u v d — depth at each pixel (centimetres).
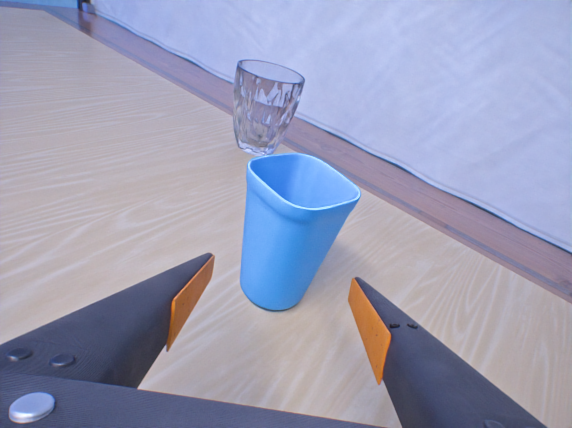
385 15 52.3
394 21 51.7
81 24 79.6
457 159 51.7
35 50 59.7
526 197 48.7
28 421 5.6
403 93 53.7
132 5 82.4
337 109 60.8
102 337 9.4
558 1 41.0
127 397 6.4
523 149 47.5
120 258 28.2
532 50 43.6
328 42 57.8
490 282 37.4
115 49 71.3
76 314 10.4
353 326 28.2
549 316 35.2
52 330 9.3
